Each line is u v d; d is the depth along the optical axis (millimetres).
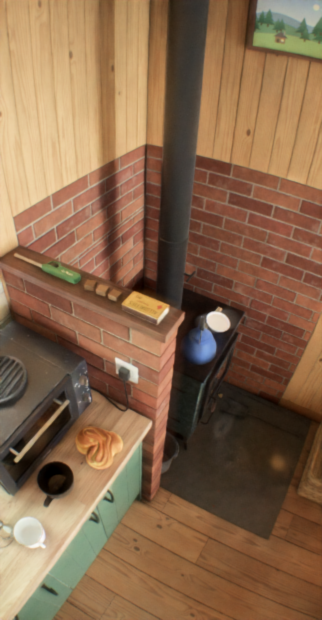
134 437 1244
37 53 980
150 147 1759
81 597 1526
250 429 2264
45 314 1246
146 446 1471
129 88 1455
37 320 1301
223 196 1726
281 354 2127
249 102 1392
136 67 1431
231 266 1949
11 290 1275
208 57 1351
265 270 1852
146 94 1581
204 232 1907
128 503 1692
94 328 1139
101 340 1167
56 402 1060
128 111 1521
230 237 1845
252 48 1233
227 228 1823
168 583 1598
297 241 1670
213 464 2090
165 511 1882
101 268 1850
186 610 1499
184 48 1017
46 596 1133
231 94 1407
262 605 1506
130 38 1311
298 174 1475
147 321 1016
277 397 2367
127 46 1319
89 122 1336
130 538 1766
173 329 1015
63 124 1222
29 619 1064
